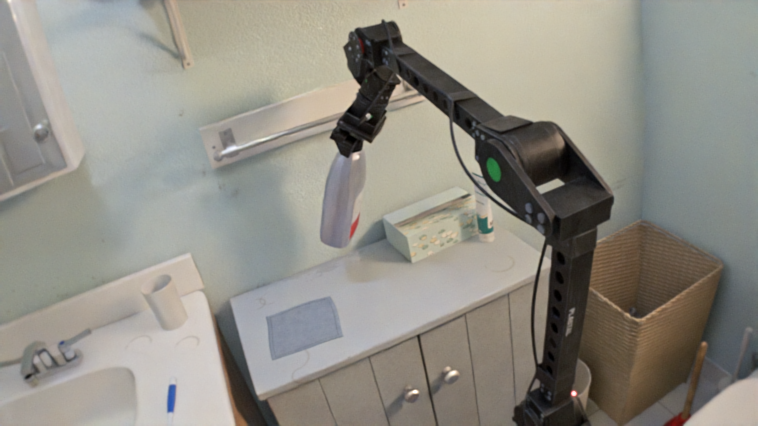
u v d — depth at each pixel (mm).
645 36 1403
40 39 796
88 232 1011
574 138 1445
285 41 1037
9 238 937
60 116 826
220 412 791
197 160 1056
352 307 1079
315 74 1089
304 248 1235
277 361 970
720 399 1038
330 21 1057
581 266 523
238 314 1129
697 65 1265
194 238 1116
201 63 986
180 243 1107
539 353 1192
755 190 1216
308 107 1088
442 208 1209
